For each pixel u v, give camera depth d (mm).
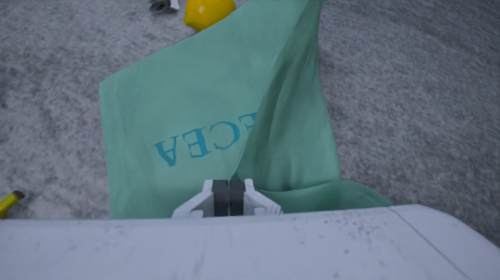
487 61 334
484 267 56
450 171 240
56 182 191
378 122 257
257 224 74
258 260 59
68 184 191
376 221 77
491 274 53
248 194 109
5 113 212
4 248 56
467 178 238
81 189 191
